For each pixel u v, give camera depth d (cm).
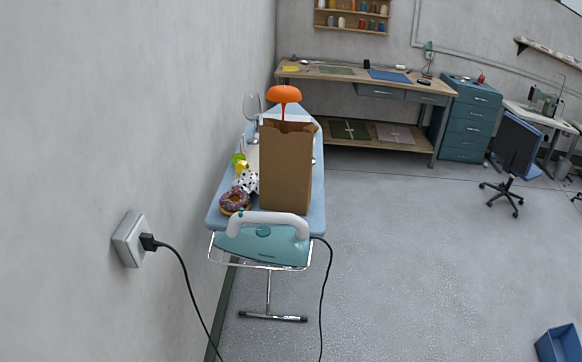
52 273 34.6
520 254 187.5
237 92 152.6
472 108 261.8
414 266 184.5
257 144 129.4
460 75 286.2
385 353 135.3
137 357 59.1
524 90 280.3
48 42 28.9
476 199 246.5
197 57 90.5
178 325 87.6
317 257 191.3
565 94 267.9
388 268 183.7
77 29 34.4
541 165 307.9
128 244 52.9
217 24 104.6
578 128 259.1
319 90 317.1
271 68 277.9
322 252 195.0
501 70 272.4
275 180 87.4
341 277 178.2
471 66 277.4
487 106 257.6
